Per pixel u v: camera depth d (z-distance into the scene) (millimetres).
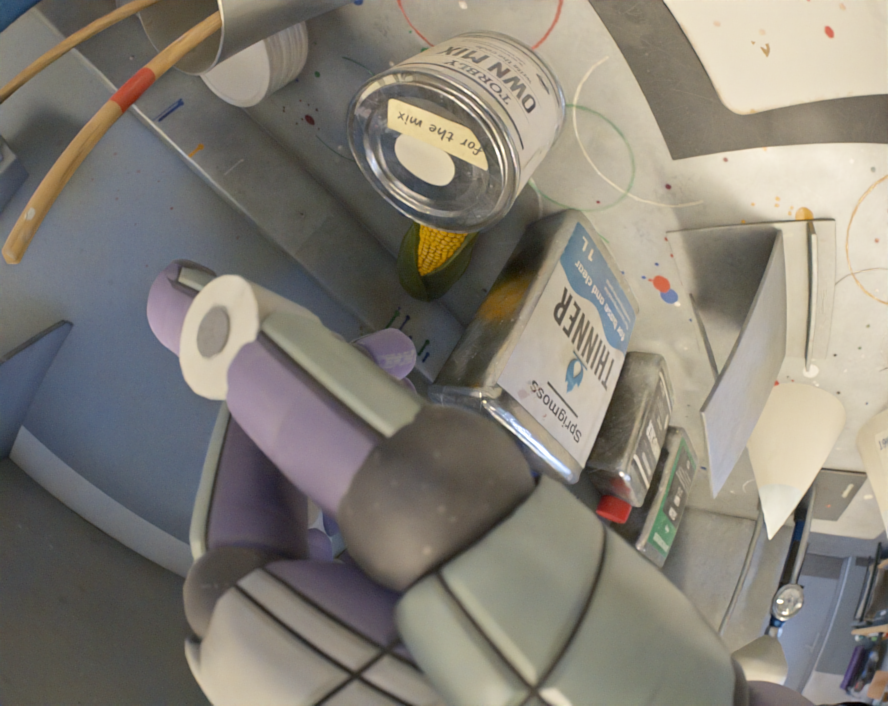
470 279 377
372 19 163
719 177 149
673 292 240
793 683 1408
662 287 243
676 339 279
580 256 224
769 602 351
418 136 151
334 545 403
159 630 182
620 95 145
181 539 294
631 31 108
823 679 1116
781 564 375
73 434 228
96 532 224
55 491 209
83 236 226
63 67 151
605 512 299
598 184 205
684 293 235
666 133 146
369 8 155
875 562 1204
